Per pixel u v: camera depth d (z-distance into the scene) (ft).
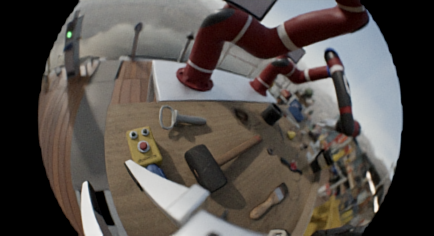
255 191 0.972
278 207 0.928
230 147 1.211
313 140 3.196
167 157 0.814
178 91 1.440
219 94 1.893
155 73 1.440
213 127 1.281
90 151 1.716
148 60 5.909
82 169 1.219
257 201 0.899
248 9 1.008
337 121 1.368
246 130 1.548
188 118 1.062
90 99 2.431
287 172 1.397
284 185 1.136
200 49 1.318
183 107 1.249
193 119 1.096
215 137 1.201
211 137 1.175
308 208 0.960
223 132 1.308
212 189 0.663
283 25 0.778
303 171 1.588
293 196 1.128
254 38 1.019
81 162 1.295
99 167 1.709
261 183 1.072
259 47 1.108
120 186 0.470
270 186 1.094
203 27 1.068
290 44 0.860
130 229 0.306
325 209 2.160
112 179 0.460
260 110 2.212
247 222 0.708
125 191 0.472
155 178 0.217
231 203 0.793
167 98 1.263
